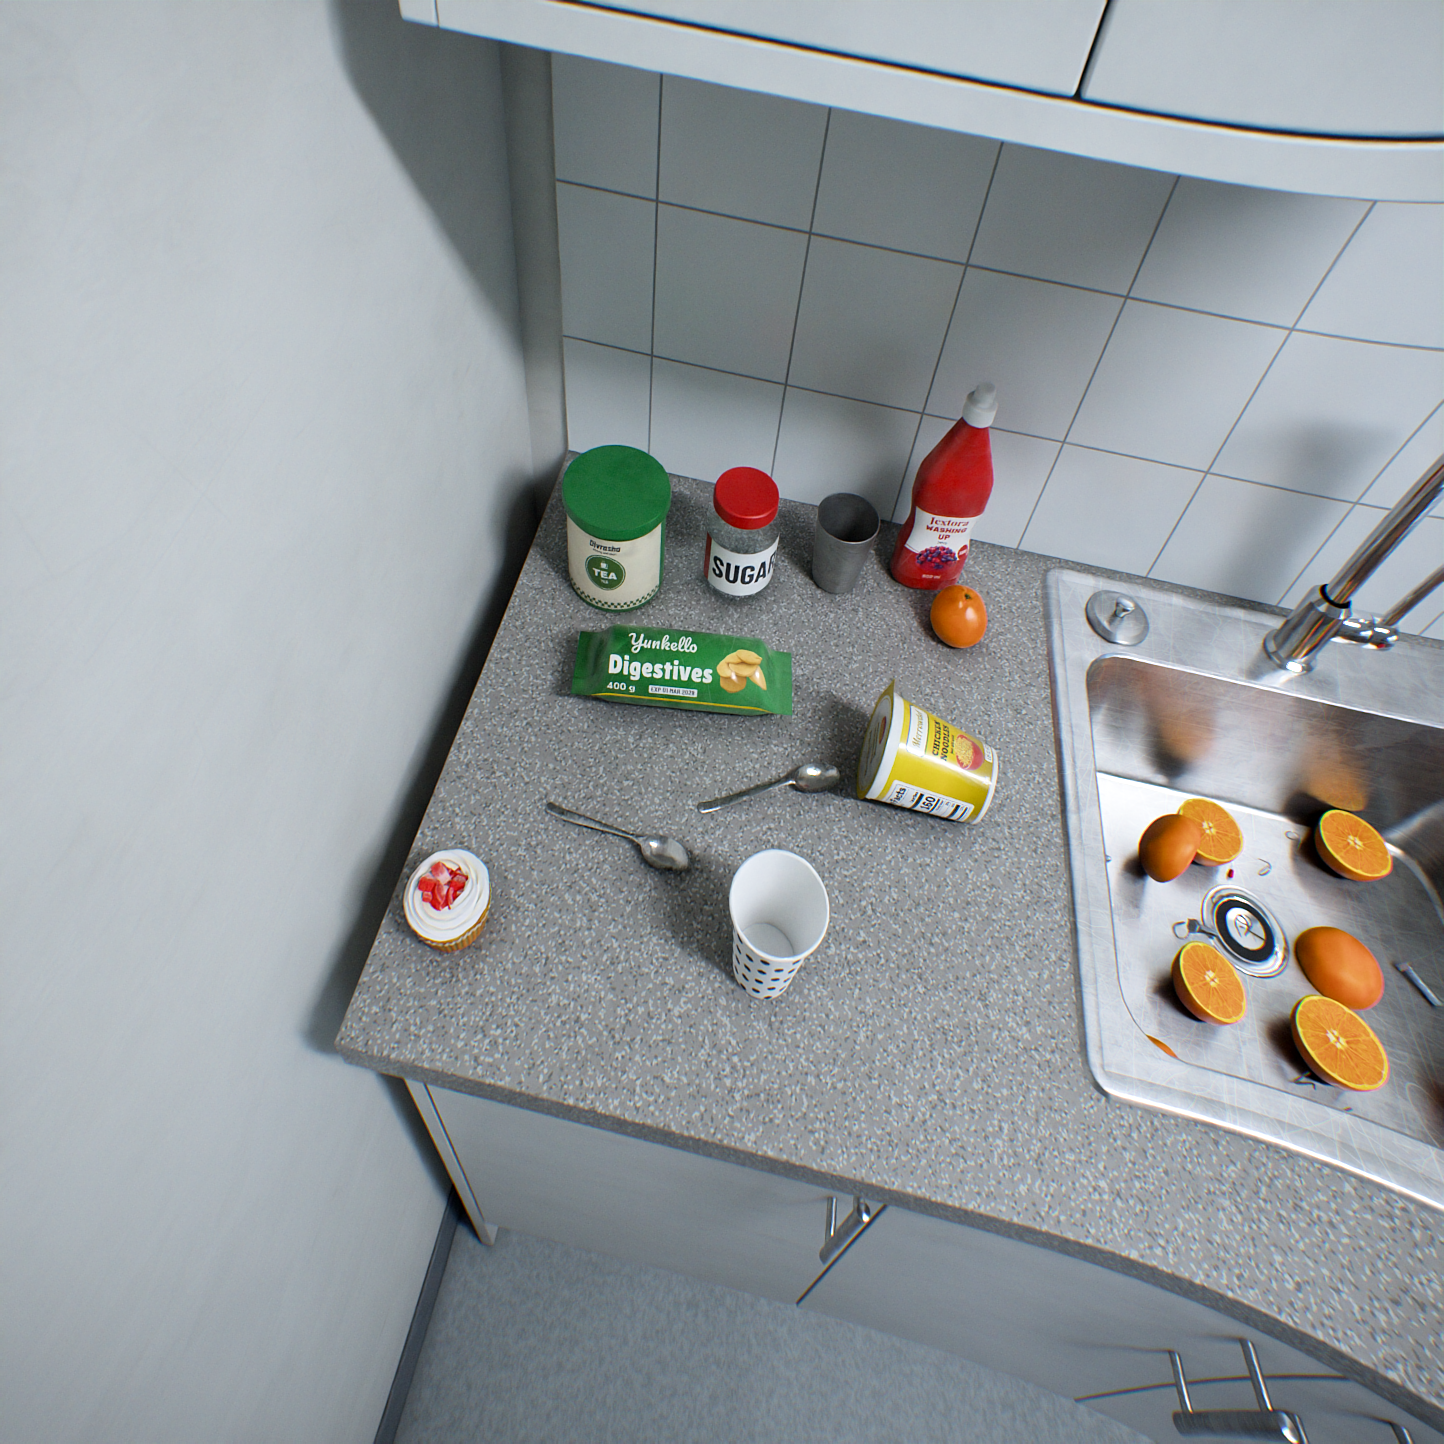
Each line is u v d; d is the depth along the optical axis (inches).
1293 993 37.49
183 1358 26.05
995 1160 26.44
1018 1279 35.99
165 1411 26.02
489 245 33.44
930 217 32.09
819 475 40.55
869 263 33.61
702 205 33.33
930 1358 53.64
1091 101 18.44
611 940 29.06
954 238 32.43
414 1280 48.18
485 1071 26.51
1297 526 37.77
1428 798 40.07
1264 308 32.08
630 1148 34.27
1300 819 42.27
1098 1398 46.32
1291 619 37.82
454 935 27.22
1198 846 37.91
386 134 24.53
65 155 14.86
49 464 15.31
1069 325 33.79
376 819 31.92
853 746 34.23
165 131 16.69
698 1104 26.53
